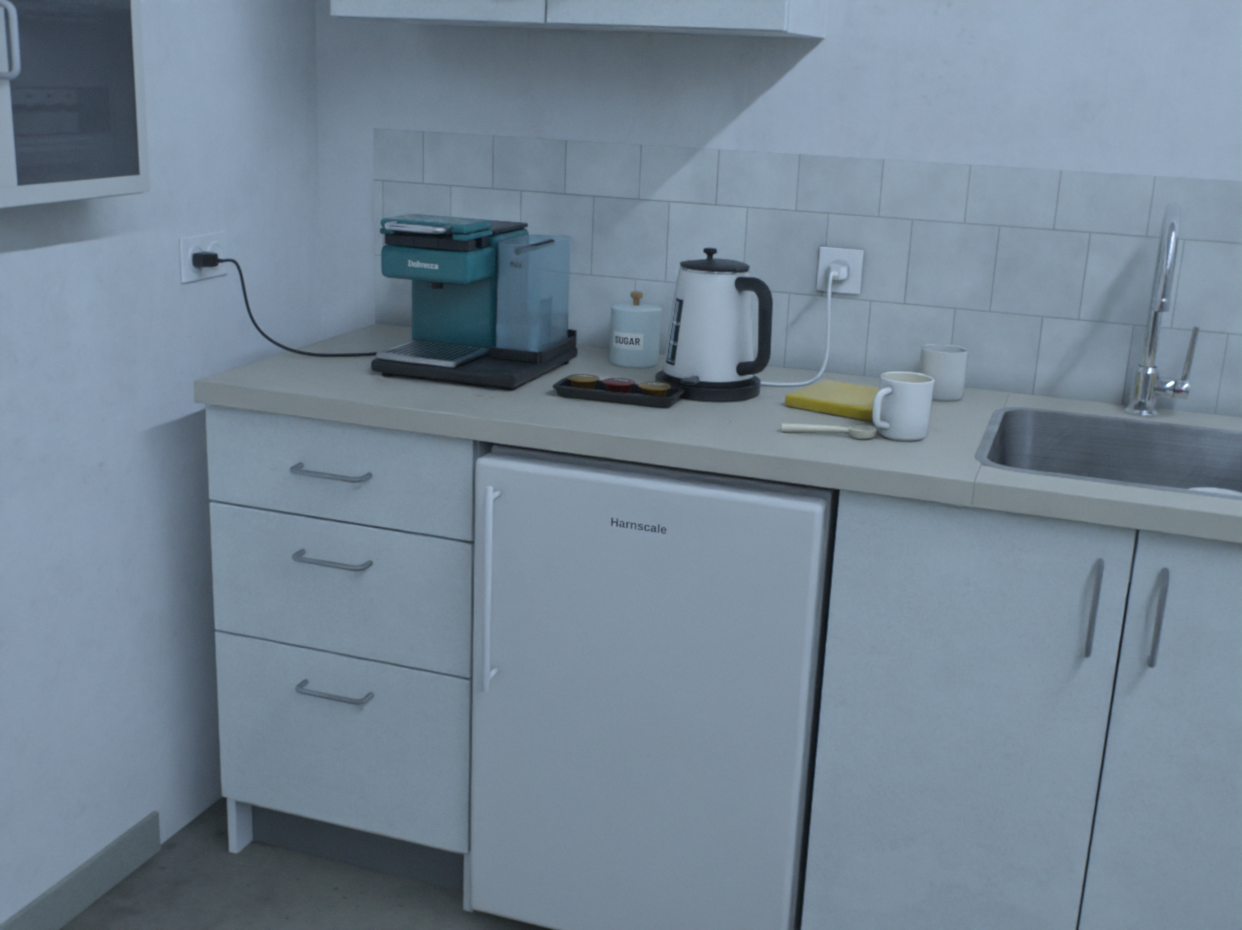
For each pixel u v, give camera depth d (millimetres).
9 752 2220
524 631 2230
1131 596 1931
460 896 2516
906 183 2467
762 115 2527
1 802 2217
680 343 2341
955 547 1997
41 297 2156
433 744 2386
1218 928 2008
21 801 2261
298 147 2774
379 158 2795
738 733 2148
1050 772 2033
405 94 2748
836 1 2436
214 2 2463
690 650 2140
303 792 2507
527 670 2246
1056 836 2055
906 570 2030
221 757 2550
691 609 2122
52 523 2245
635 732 2208
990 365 2497
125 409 2378
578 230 2693
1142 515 1874
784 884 2188
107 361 2319
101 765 2442
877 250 2513
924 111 2433
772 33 2281
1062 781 2031
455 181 2752
